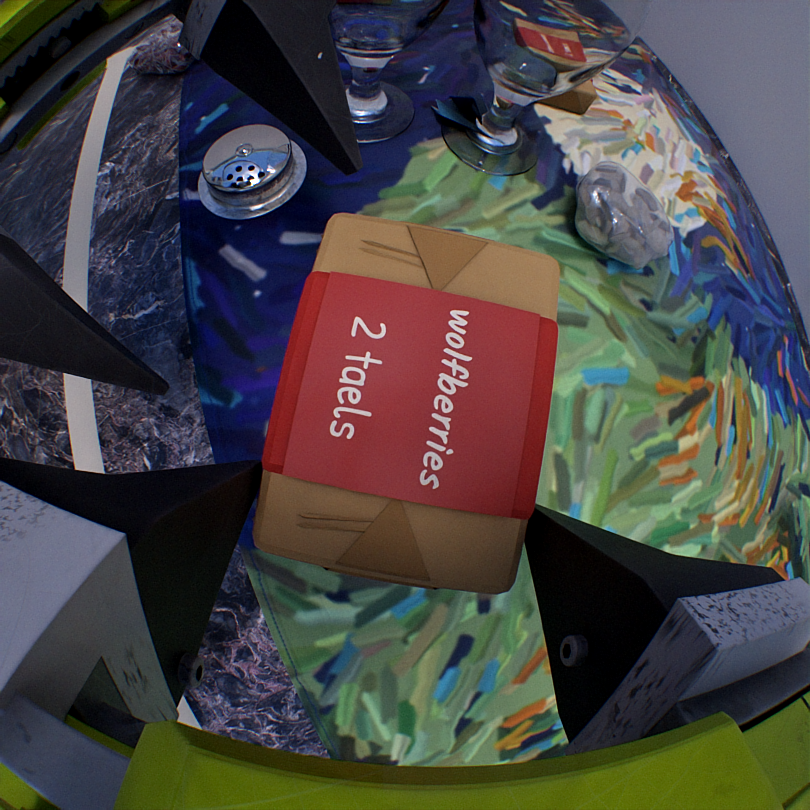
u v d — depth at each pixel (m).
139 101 0.213
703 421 0.242
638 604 0.051
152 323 0.199
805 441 0.263
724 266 0.266
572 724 0.055
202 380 0.200
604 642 0.056
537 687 0.204
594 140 0.260
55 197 0.195
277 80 0.076
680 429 0.237
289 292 0.212
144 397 0.194
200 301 0.204
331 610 0.195
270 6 0.056
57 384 0.185
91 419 0.187
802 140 0.194
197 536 0.060
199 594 0.061
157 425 0.194
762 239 0.285
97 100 0.207
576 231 0.243
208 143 0.215
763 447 0.250
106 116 0.207
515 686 0.202
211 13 0.057
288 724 0.182
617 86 0.280
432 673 0.197
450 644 0.201
